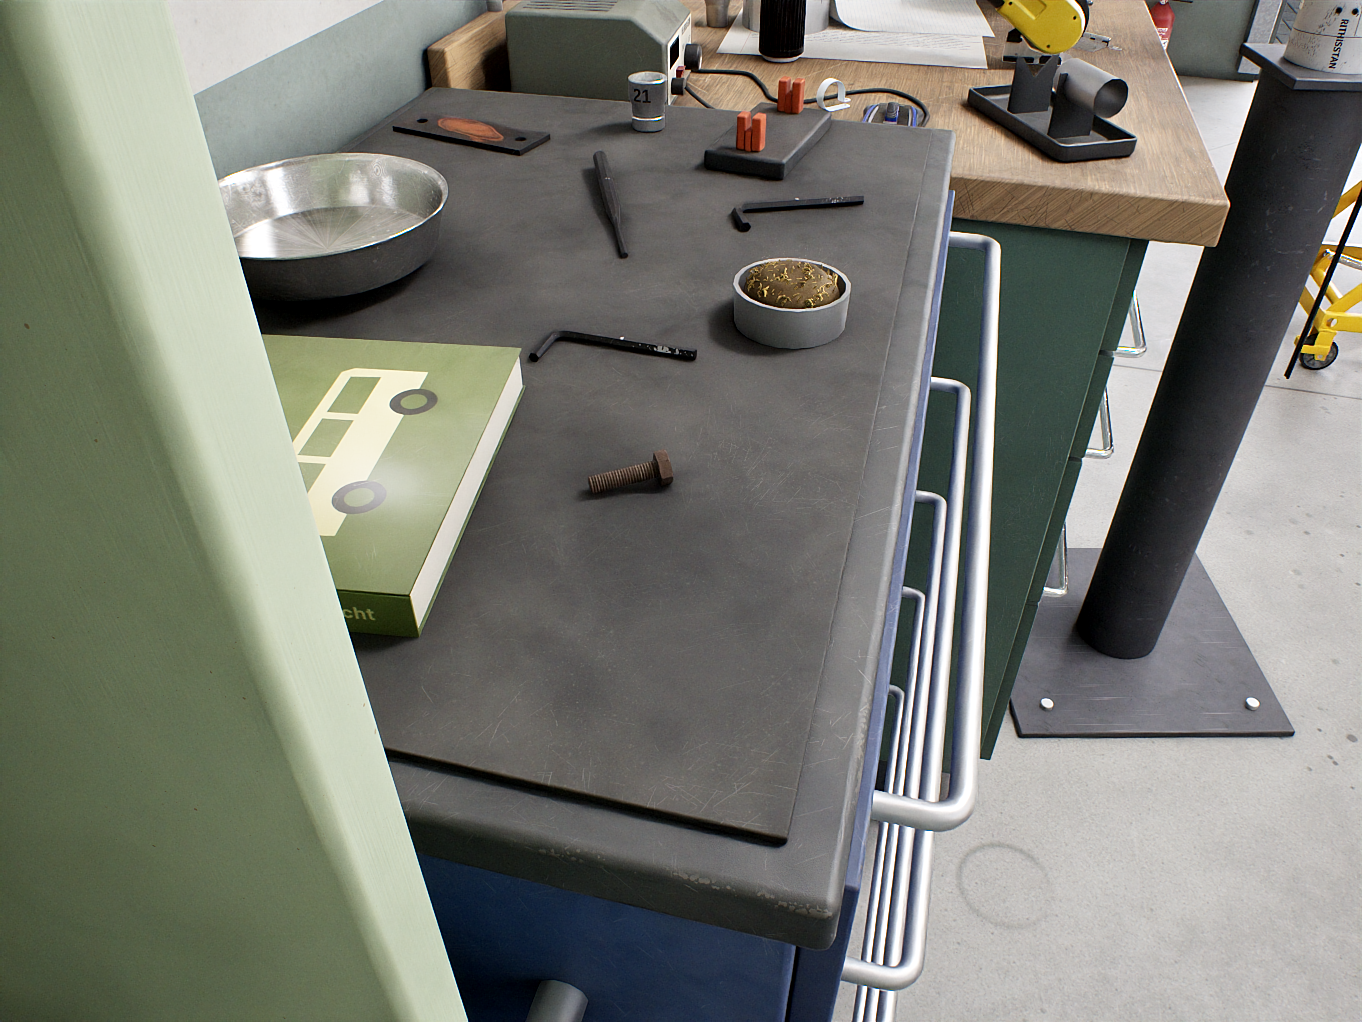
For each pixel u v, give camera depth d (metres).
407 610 0.361
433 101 0.844
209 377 0.105
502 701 0.347
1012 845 1.375
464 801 0.321
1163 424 1.379
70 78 0.082
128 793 0.157
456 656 0.363
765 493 0.435
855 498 0.433
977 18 1.253
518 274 0.595
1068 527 1.893
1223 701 1.552
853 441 0.465
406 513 0.390
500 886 0.339
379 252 0.541
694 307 0.563
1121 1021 1.189
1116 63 1.112
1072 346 0.941
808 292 0.522
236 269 0.107
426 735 0.336
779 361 0.519
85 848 0.175
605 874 0.309
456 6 0.953
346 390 0.458
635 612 0.380
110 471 0.109
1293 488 1.986
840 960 0.368
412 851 0.177
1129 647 1.603
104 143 0.086
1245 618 1.708
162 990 0.213
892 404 0.496
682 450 0.459
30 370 0.102
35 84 0.081
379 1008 0.186
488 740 0.334
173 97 0.093
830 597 0.386
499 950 0.370
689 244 0.626
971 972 1.238
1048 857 1.361
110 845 0.171
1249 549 1.845
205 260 0.102
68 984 0.229
